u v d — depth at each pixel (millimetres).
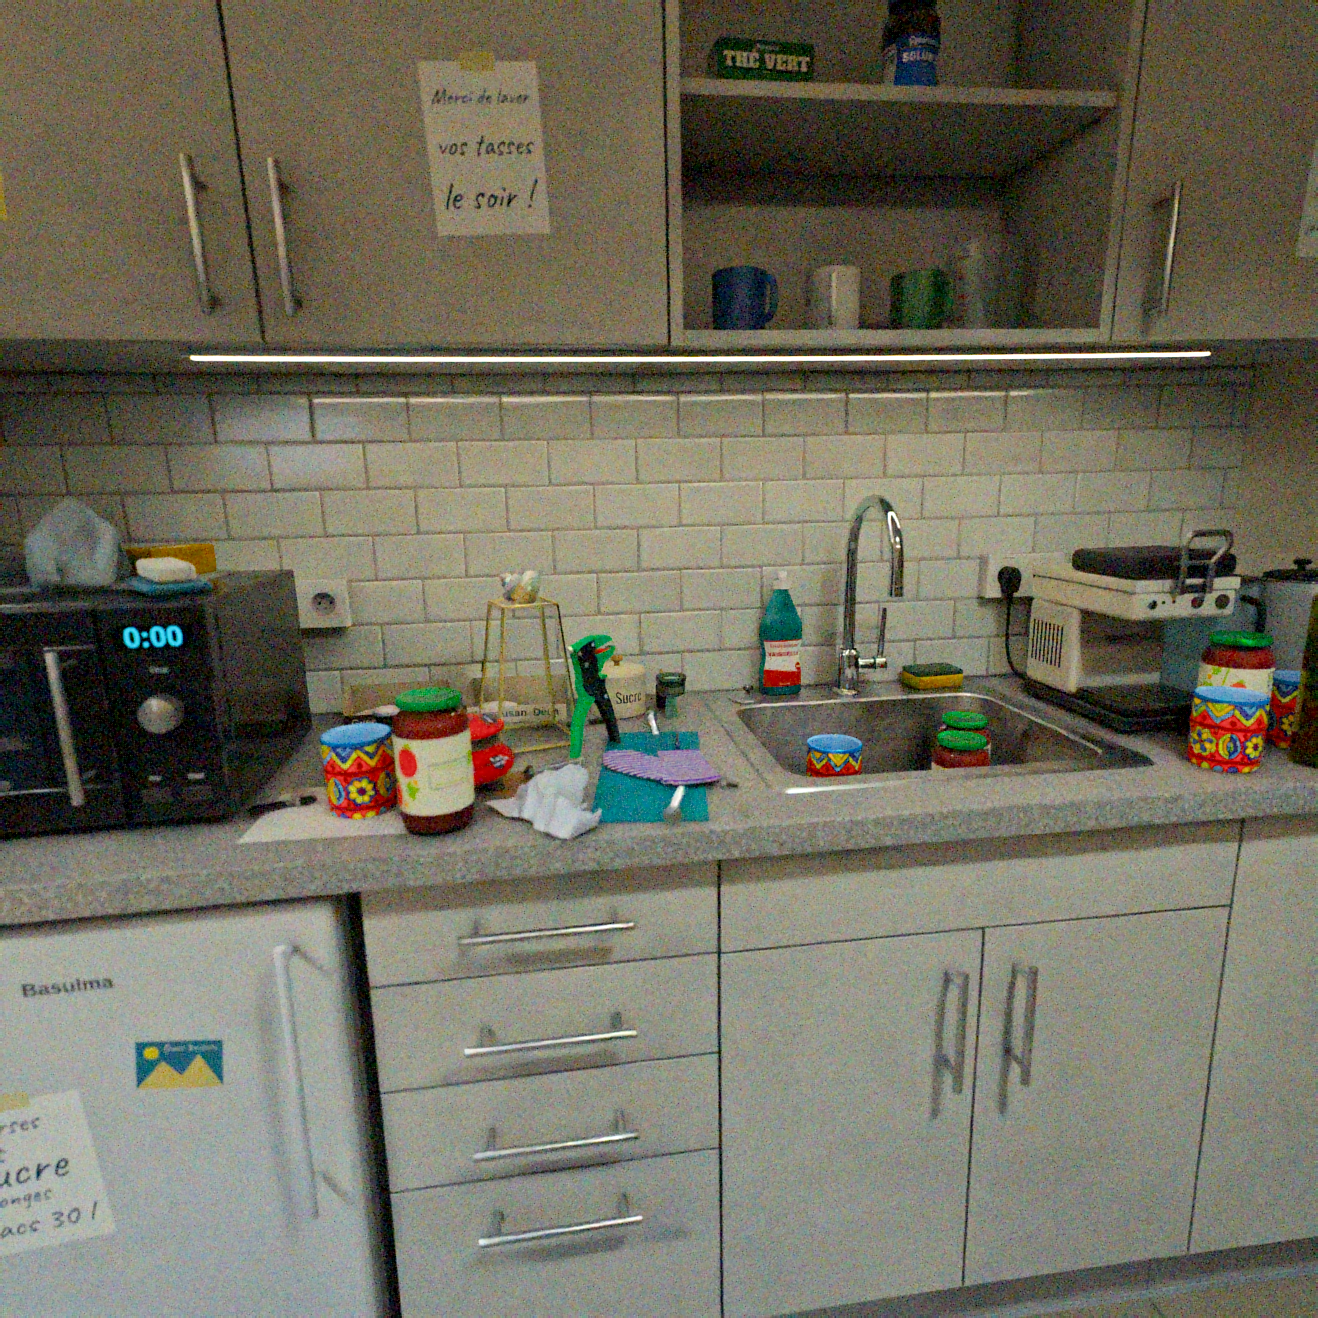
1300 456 1621
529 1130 1042
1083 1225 1203
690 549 1486
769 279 1157
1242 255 1198
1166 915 1109
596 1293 1108
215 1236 990
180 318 1026
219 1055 942
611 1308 1117
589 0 1015
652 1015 1032
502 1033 1008
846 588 1466
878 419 1483
